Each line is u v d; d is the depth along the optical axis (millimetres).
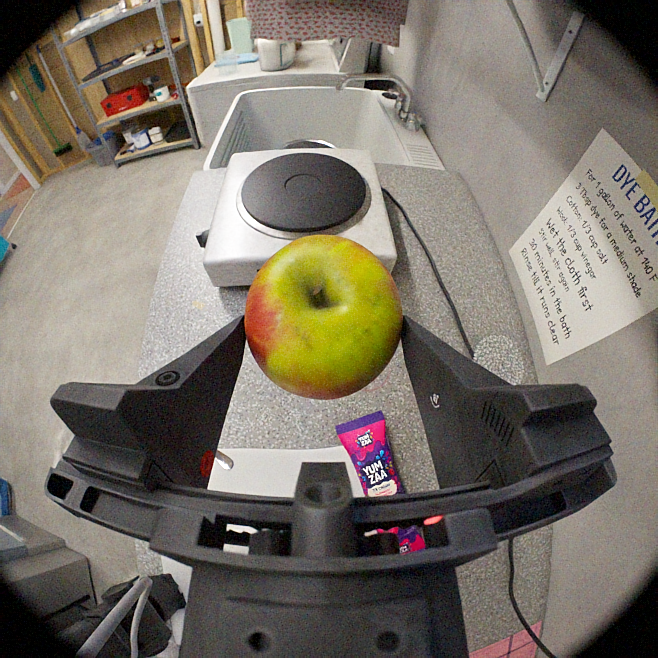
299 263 110
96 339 1296
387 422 342
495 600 233
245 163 417
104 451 55
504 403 59
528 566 251
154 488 57
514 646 186
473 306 413
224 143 685
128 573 823
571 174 254
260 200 362
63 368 1212
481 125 432
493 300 419
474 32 329
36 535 706
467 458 74
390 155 716
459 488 60
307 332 100
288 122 941
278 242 348
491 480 60
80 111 1542
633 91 108
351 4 468
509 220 419
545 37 184
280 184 377
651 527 115
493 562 261
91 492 53
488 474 62
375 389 358
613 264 217
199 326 383
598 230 232
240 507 57
